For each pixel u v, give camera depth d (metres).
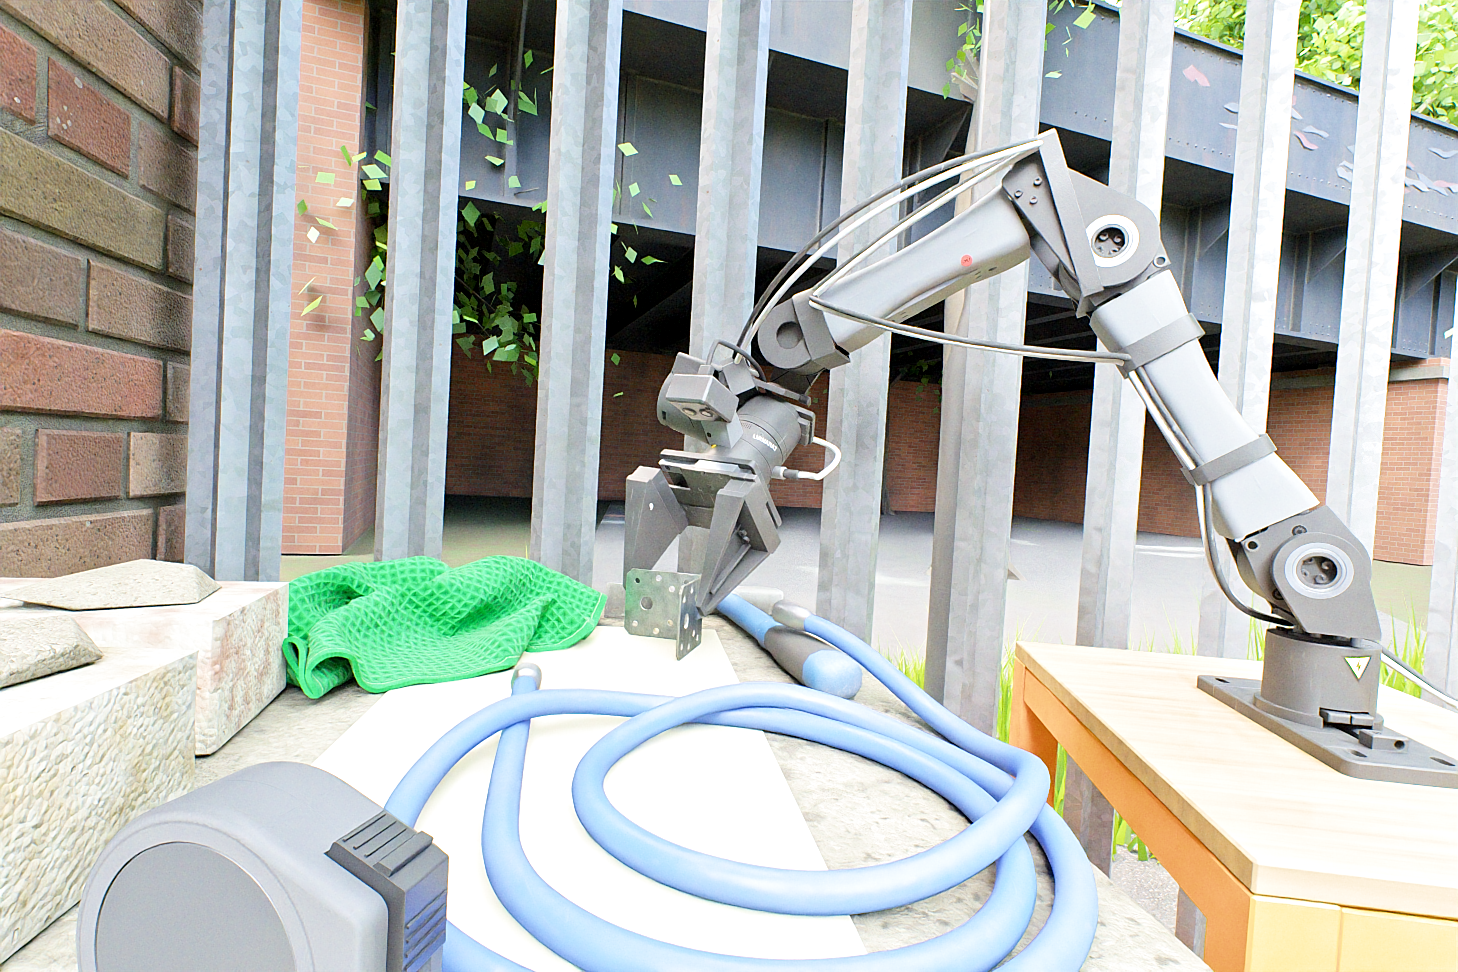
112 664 0.264
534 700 0.370
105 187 0.666
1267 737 0.503
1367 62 0.879
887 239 0.590
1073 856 0.270
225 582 0.423
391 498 0.751
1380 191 0.887
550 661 0.527
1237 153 0.864
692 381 0.594
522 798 0.317
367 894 0.152
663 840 0.262
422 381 0.754
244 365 0.735
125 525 0.717
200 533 0.780
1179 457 0.566
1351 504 0.900
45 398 0.611
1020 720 0.727
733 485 0.584
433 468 0.756
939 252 0.595
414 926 0.156
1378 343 0.889
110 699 0.239
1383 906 0.326
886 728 0.392
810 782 0.352
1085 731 0.555
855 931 0.239
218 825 0.155
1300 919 0.331
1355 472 0.898
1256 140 0.852
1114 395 0.846
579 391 0.773
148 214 0.725
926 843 0.300
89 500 0.670
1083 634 0.858
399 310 0.745
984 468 0.835
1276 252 0.862
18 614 0.325
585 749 0.373
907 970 0.204
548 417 0.765
